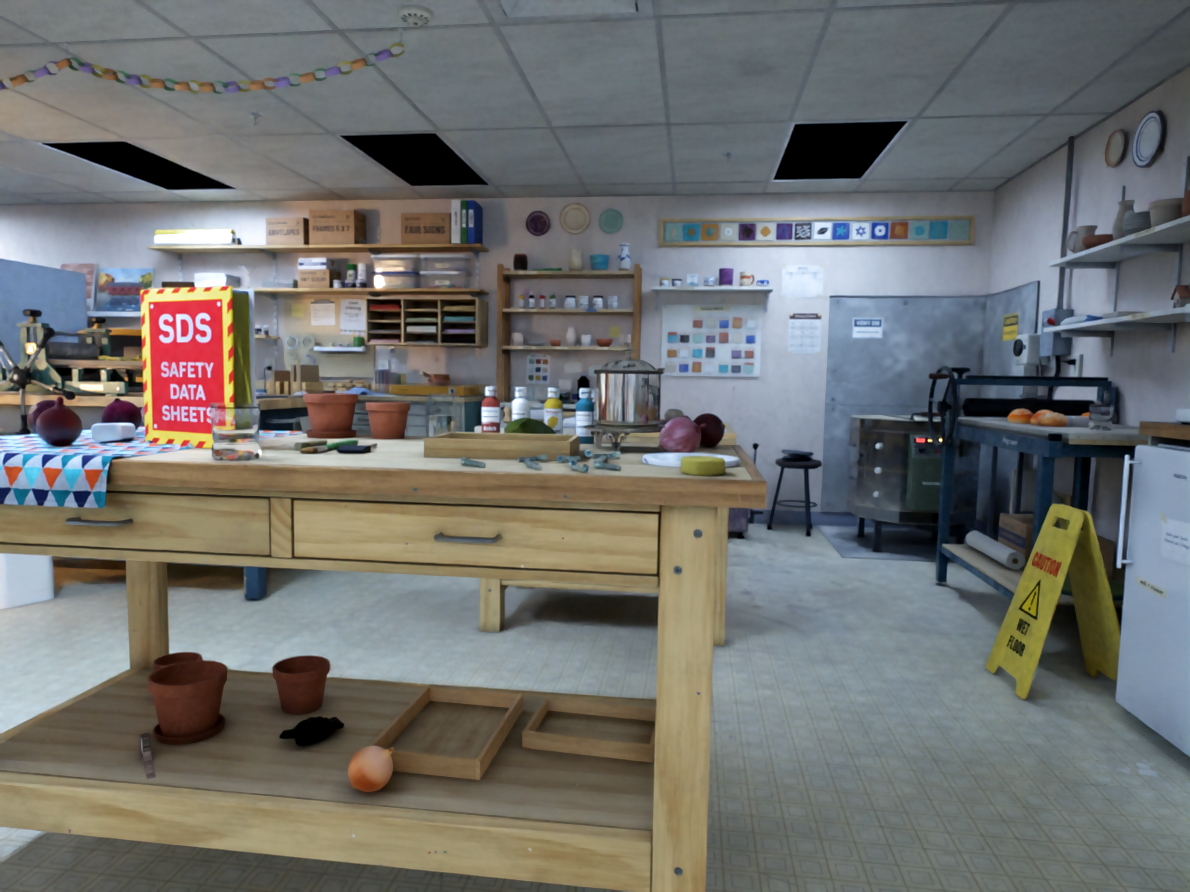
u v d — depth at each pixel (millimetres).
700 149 4524
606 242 5727
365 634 3120
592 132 4241
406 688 1942
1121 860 1707
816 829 1806
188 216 6141
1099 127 3961
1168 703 2193
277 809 1398
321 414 1856
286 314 6079
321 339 6058
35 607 3403
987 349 5339
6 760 1550
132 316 6185
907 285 5475
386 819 1372
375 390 5717
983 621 3432
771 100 3716
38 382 3475
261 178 5354
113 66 3440
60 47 3247
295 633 3118
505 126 4166
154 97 3814
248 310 1541
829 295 5550
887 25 2922
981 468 5386
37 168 5191
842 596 3799
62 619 3245
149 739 1567
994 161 4659
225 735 1673
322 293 5966
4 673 2655
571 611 3477
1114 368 3754
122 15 2946
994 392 5193
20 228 6341
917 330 5474
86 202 6208
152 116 4097
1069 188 4180
